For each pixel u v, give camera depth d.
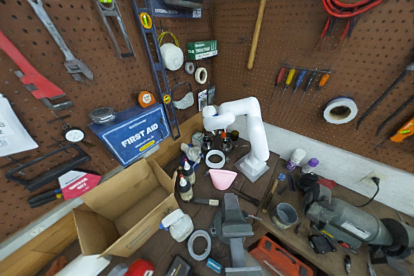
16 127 0.347
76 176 0.497
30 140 0.379
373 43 0.503
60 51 0.379
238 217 0.599
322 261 0.615
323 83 0.630
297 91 0.740
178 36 0.659
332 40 0.560
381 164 0.716
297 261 0.971
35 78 0.337
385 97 0.560
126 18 0.469
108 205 0.629
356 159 0.774
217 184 0.828
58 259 0.585
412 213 0.757
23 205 0.445
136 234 0.553
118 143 0.535
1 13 0.292
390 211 0.781
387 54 0.498
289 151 1.013
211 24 0.805
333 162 0.862
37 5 0.311
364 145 0.695
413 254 0.635
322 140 0.805
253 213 0.742
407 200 0.737
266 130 1.032
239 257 0.521
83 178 0.520
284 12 0.598
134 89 0.589
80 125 0.484
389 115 0.582
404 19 0.441
